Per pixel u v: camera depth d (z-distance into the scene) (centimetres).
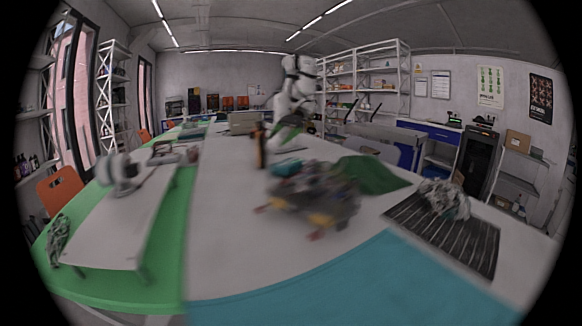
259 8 292.2
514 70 61.7
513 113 80.6
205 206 36.3
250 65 604.6
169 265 20.1
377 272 19.5
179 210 36.2
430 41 329.2
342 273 20.4
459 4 120.2
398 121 214.0
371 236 27.7
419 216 30.8
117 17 128.0
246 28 398.9
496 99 101.0
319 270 21.2
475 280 11.1
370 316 12.9
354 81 291.5
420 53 449.6
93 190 34.4
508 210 76.9
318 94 468.1
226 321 12.4
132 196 28.5
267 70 642.0
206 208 35.6
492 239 16.3
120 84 223.0
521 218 55.8
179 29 310.4
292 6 290.6
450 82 160.3
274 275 20.5
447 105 174.9
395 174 55.4
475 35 179.2
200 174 54.2
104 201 23.3
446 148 185.8
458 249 18.6
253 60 603.0
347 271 20.6
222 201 39.1
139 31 214.3
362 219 32.9
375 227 30.0
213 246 24.8
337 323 12.8
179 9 218.6
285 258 23.8
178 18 254.0
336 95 398.1
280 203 33.2
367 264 21.4
